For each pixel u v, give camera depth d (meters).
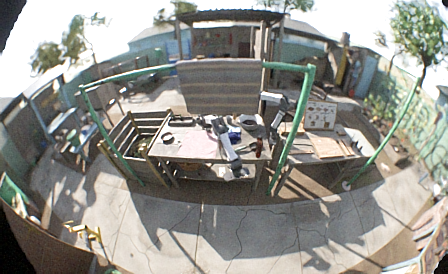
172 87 4.347
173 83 4.669
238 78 0.667
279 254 1.008
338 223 1.160
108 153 1.309
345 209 1.283
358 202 1.308
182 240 1.121
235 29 4.080
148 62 4.651
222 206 1.481
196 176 1.585
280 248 1.061
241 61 0.619
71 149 1.402
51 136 1.425
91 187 1.376
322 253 0.918
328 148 1.147
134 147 1.651
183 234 1.178
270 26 3.735
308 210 1.377
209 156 1.153
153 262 0.848
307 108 1.321
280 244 1.098
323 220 1.239
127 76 0.637
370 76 3.636
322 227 1.172
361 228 1.002
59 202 0.881
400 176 1.397
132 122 1.846
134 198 1.430
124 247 0.881
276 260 0.958
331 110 1.320
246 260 0.983
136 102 3.608
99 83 0.635
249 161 1.231
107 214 1.141
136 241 0.992
